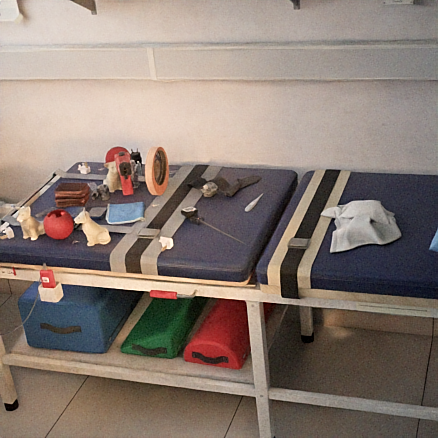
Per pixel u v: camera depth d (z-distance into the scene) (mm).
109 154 2989
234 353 2640
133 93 3049
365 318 3177
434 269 2235
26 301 2799
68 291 2817
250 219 2600
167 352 2737
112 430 2847
